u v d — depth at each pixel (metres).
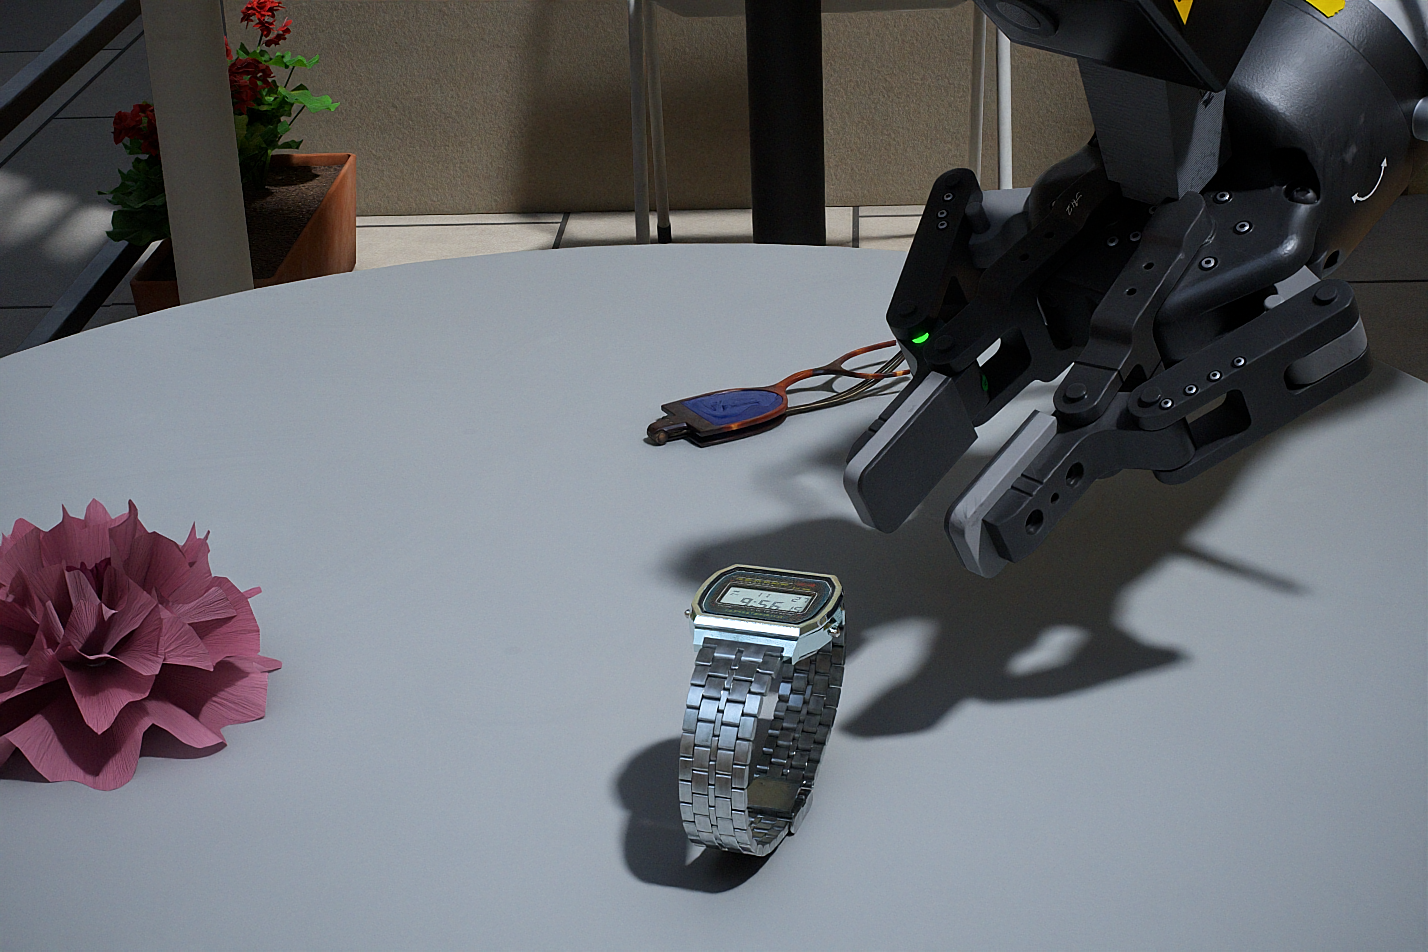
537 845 0.591
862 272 0.954
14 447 0.828
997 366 0.642
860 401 0.836
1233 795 0.599
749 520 0.753
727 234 3.362
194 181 1.553
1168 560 0.717
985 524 0.588
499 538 0.748
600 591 0.713
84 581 0.631
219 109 1.545
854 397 0.839
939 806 0.600
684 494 0.772
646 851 0.586
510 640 0.687
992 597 0.700
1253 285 0.606
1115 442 0.594
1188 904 0.558
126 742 0.634
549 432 0.821
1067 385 0.599
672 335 0.900
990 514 0.587
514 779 0.619
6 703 0.649
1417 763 0.609
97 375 0.885
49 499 0.787
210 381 0.876
